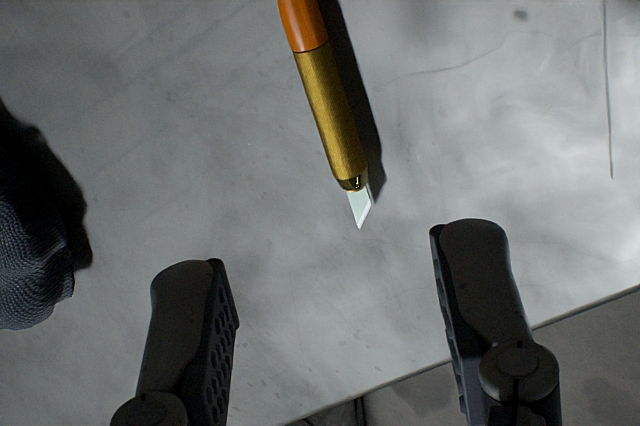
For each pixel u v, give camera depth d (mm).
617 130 247
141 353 381
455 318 188
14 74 341
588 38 239
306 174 301
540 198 267
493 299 190
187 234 338
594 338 1474
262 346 347
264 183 311
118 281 367
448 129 270
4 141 360
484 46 253
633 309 1419
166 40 302
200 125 312
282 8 263
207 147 315
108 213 352
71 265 362
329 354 333
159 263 352
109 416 412
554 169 260
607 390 1508
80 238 366
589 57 242
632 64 237
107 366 396
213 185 321
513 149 263
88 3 310
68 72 328
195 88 306
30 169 361
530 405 173
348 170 279
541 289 280
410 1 257
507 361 176
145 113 320
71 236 368
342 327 324
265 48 286
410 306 306
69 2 313
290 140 298
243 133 305
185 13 294
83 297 382
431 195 283
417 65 265
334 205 301
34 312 356
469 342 183
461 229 205
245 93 297
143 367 192
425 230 290
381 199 292
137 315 371
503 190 271
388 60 269
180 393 189
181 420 179
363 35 269
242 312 343
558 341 1508
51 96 337
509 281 194
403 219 292
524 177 266
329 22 272
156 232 345
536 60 248
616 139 248
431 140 274
